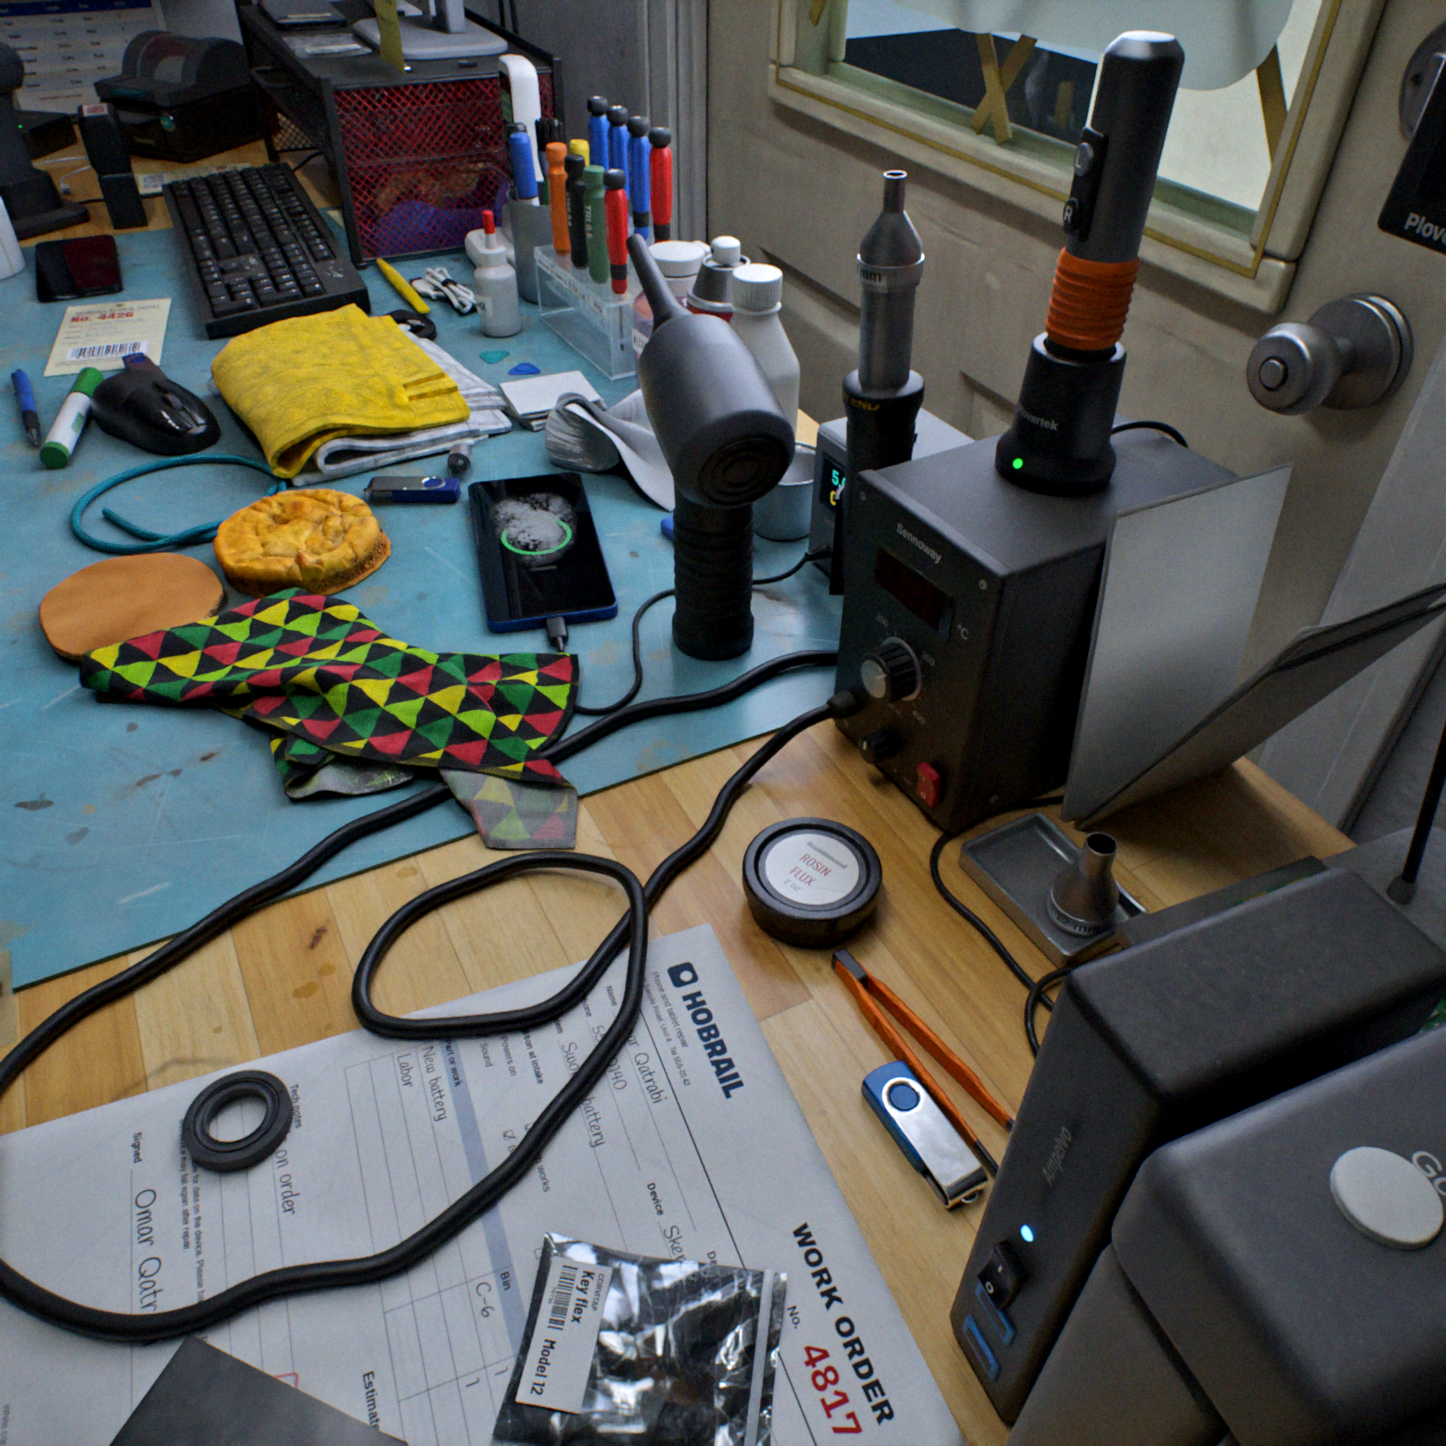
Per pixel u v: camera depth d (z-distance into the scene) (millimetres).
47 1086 429
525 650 635
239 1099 425
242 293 983
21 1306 364
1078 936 483
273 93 1247
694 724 588
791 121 1126
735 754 574
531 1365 352
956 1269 380
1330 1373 183
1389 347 638
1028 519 469
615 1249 384
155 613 641
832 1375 355
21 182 1146
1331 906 261
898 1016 452
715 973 471
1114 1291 236
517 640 642
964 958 479
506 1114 422
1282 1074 240
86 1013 454
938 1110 414
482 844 526
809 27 1088
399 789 549
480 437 824
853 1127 419
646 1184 402
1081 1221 266
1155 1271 215
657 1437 342
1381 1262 195
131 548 702
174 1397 318
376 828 529
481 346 956
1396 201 303
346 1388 351
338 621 627
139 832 526
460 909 496
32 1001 458
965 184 913
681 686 612
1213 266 727
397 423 785
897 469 501
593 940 484
